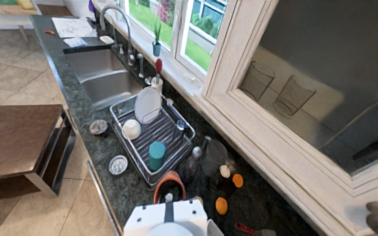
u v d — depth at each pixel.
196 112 0.907
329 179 0.243
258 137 0.319
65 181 1.289
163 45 1.087
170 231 0.110
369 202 0.216
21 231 1.018
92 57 1.302
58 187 1.236
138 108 0.735
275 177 0.307
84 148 1.532
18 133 1.036
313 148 0.255
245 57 0.285
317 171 0.253
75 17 1.545
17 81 1.852
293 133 0.270
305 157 0.260
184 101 0.962
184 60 0.964
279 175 0.292
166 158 0.730
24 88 1.813
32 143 1.019
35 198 1.156
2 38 2.319
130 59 1.203
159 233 0.109
